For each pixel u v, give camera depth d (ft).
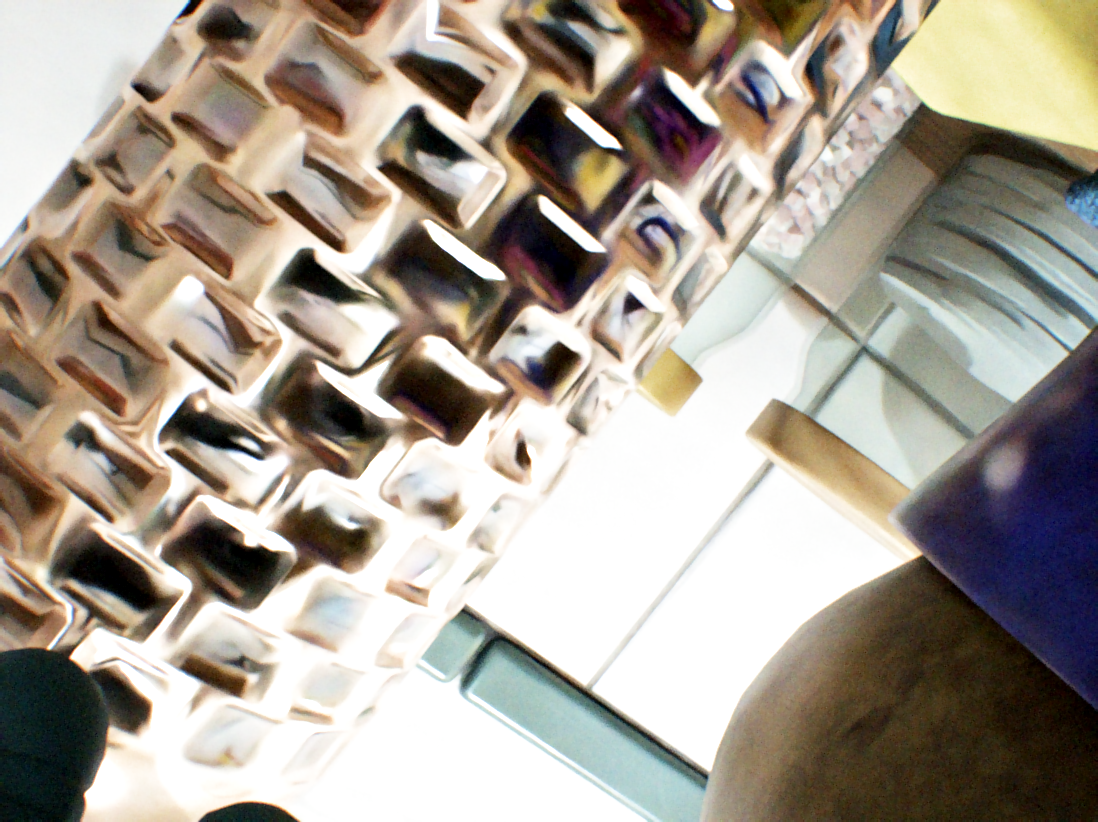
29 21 1.339
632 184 0.487
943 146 1.442
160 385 0.469
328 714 0.535
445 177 0.471
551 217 0.483
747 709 0.355
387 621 0.522
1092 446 0.282
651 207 0.500
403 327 0.474
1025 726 0.255
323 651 0.508
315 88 0.473
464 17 0.463
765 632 1.623
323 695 0.528
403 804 1.603
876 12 0.515
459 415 0.496
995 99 0.927
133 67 1.366
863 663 0.300
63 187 0.524
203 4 0.510
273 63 0.476
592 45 0.471
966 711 0.266
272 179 0.470
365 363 0.474
